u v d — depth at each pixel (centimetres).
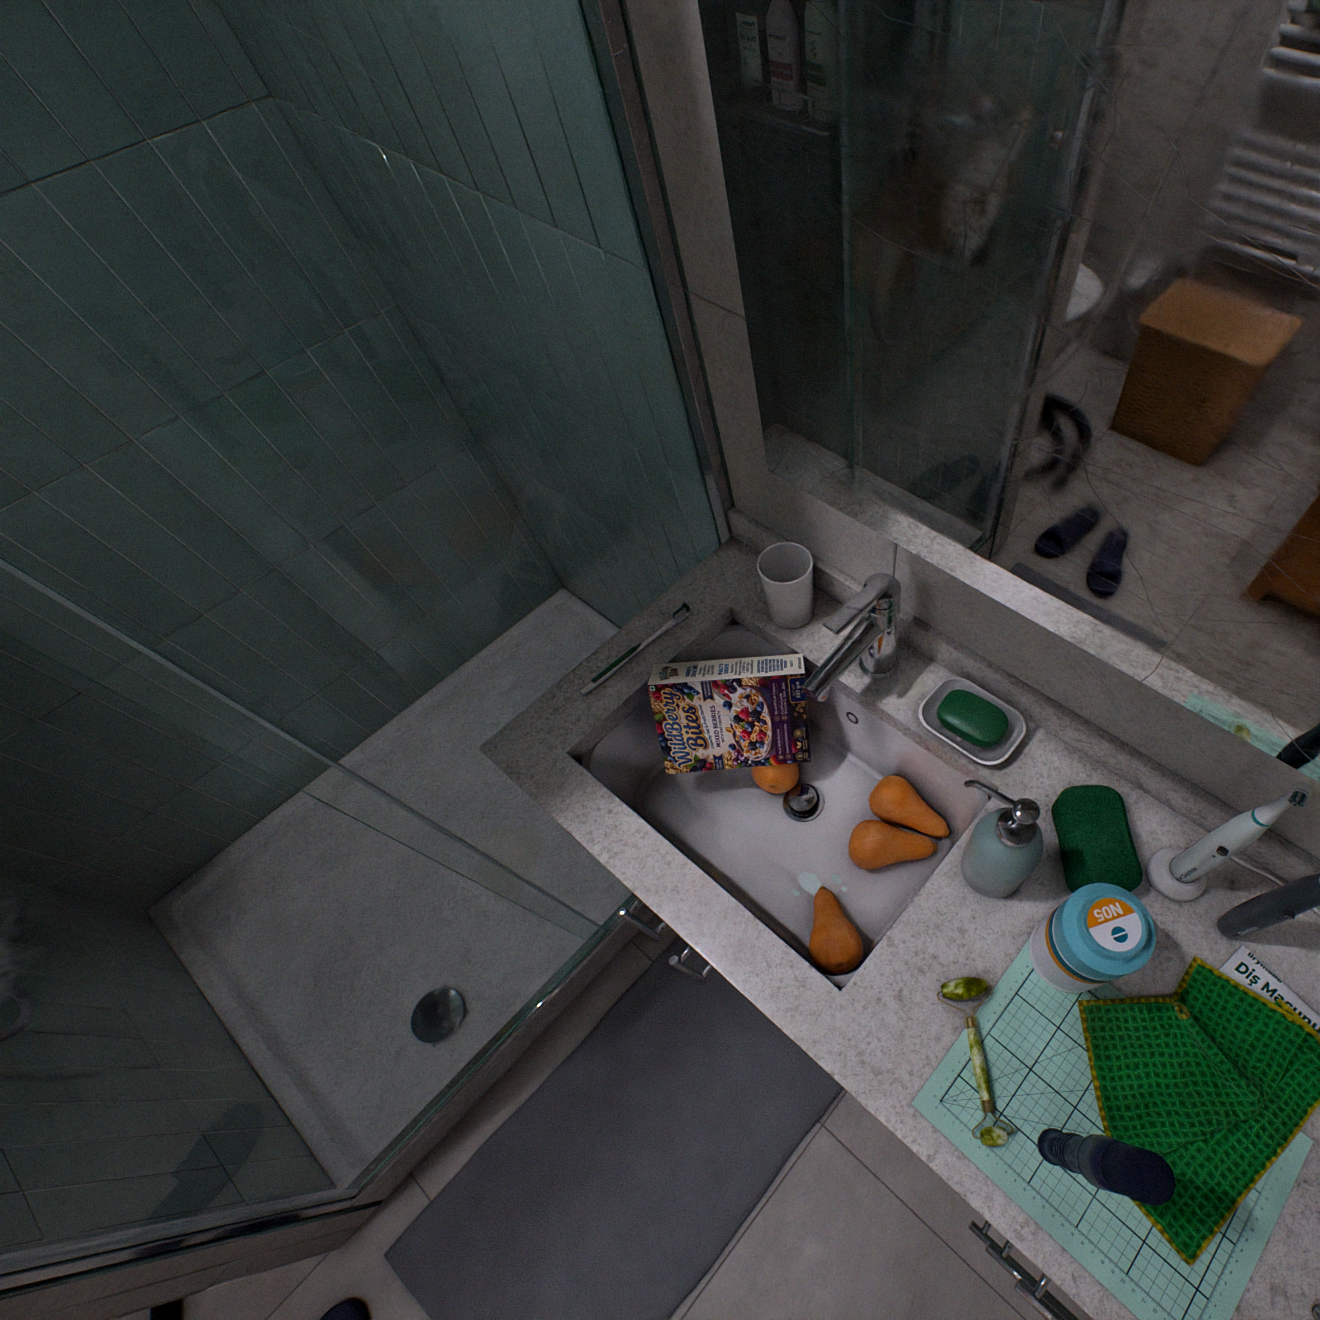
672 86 54.3
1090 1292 57.0
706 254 65.0
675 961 78.5
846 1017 68.0
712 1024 146.8
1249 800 70.1
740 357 72.6
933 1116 63.4
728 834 95.3
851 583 89.2
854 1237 128.3
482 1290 125.7
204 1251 97.8
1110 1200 59.9
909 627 86.6
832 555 89.1
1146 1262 57.7
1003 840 62.6
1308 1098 63.1
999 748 81.6
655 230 64.4
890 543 78.9
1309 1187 60.1
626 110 56.5
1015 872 64.8
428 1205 132.2
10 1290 75.2
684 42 50.9
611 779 91.4
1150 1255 57.9
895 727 86.9
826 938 80.2
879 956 70.8
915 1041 66.8
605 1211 131.1
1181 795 74.6
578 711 86.6
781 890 91.2
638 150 59.0
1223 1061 62.0
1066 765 80.9
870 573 86.2
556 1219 130.7
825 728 100.7
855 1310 123.1
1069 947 57.7
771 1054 143.5
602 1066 143.3
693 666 87.5
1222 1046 65.0
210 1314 125.6
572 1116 139.0
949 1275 125.1
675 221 64.6
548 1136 137.4
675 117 56.2
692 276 68.5
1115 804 73.5
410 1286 126.2
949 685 85.2
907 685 87.1
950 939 71.4
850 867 92.4
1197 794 73.2
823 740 102.1
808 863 92.9
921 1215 129.6
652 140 59.5
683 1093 140.5
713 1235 128.5
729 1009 148.0
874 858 87.5
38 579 45.4
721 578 96.8
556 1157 135.7
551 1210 131.4
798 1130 136.5
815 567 91.3
